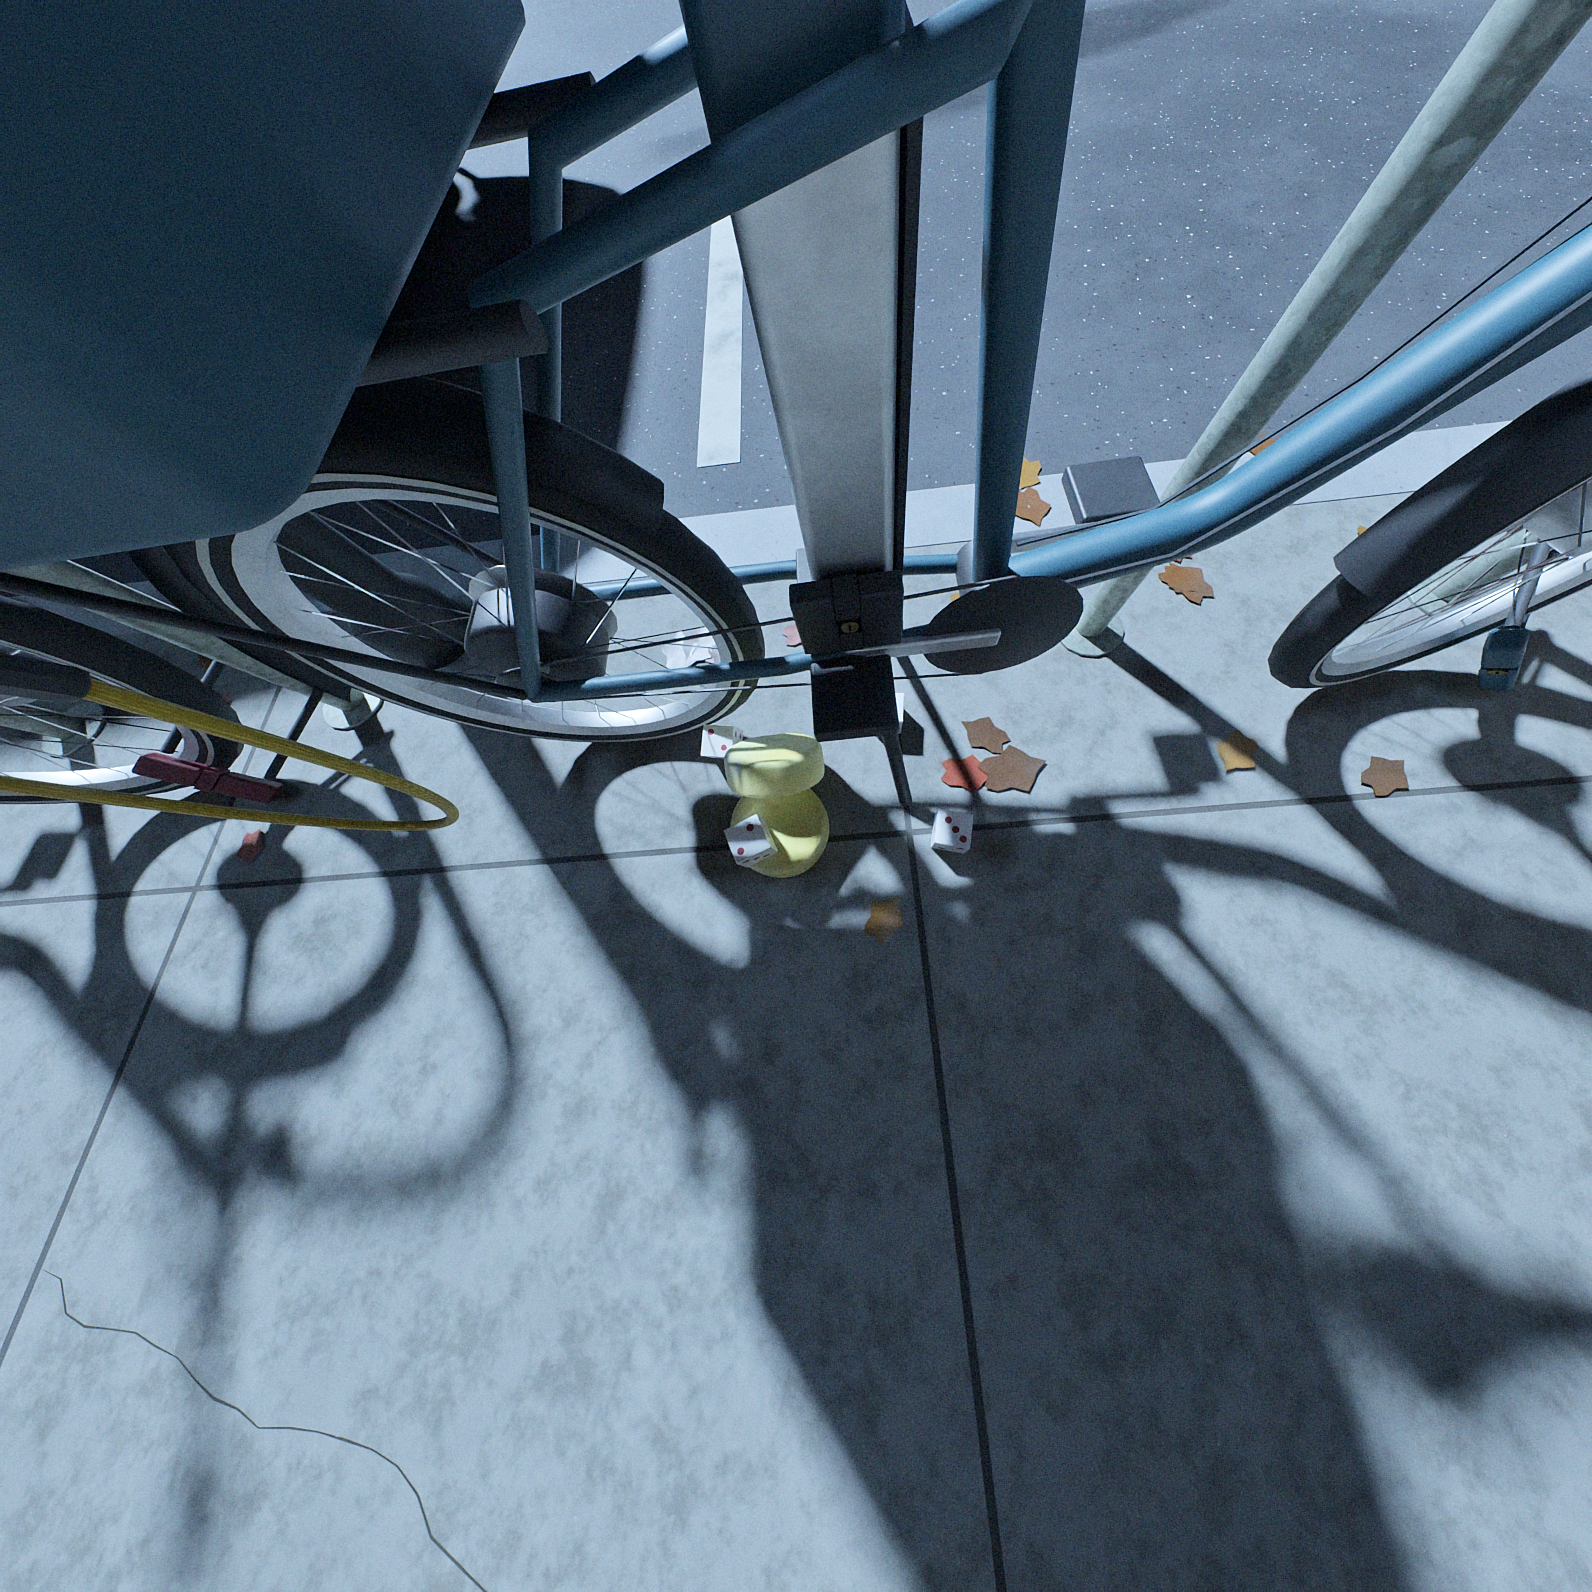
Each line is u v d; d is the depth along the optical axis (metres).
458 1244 0.571
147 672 0.608
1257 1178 0.533
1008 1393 0.488
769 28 0.153
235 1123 0.638
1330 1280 0.499
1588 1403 0.454
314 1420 0.525
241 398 0.127
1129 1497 0.457
